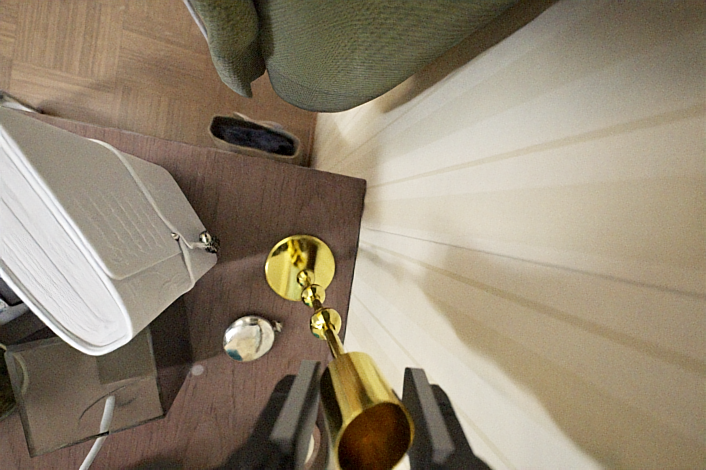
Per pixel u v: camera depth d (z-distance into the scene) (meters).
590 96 0.095
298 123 1.048
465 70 0.168
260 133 0.756
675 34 0.076
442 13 0.101
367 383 0.082
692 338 0.066
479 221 0.139
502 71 0.138
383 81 0.164
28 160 0.099
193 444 0.277
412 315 0.189
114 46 0.844
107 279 0.109
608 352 0.081
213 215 0.269
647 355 0.073
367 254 0.292
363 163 0.353
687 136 0.071
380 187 0.282
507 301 0.117
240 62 0.160
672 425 0.067
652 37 0.081
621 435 0.076
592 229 0.089
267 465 0.056
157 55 0.883
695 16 0.073
